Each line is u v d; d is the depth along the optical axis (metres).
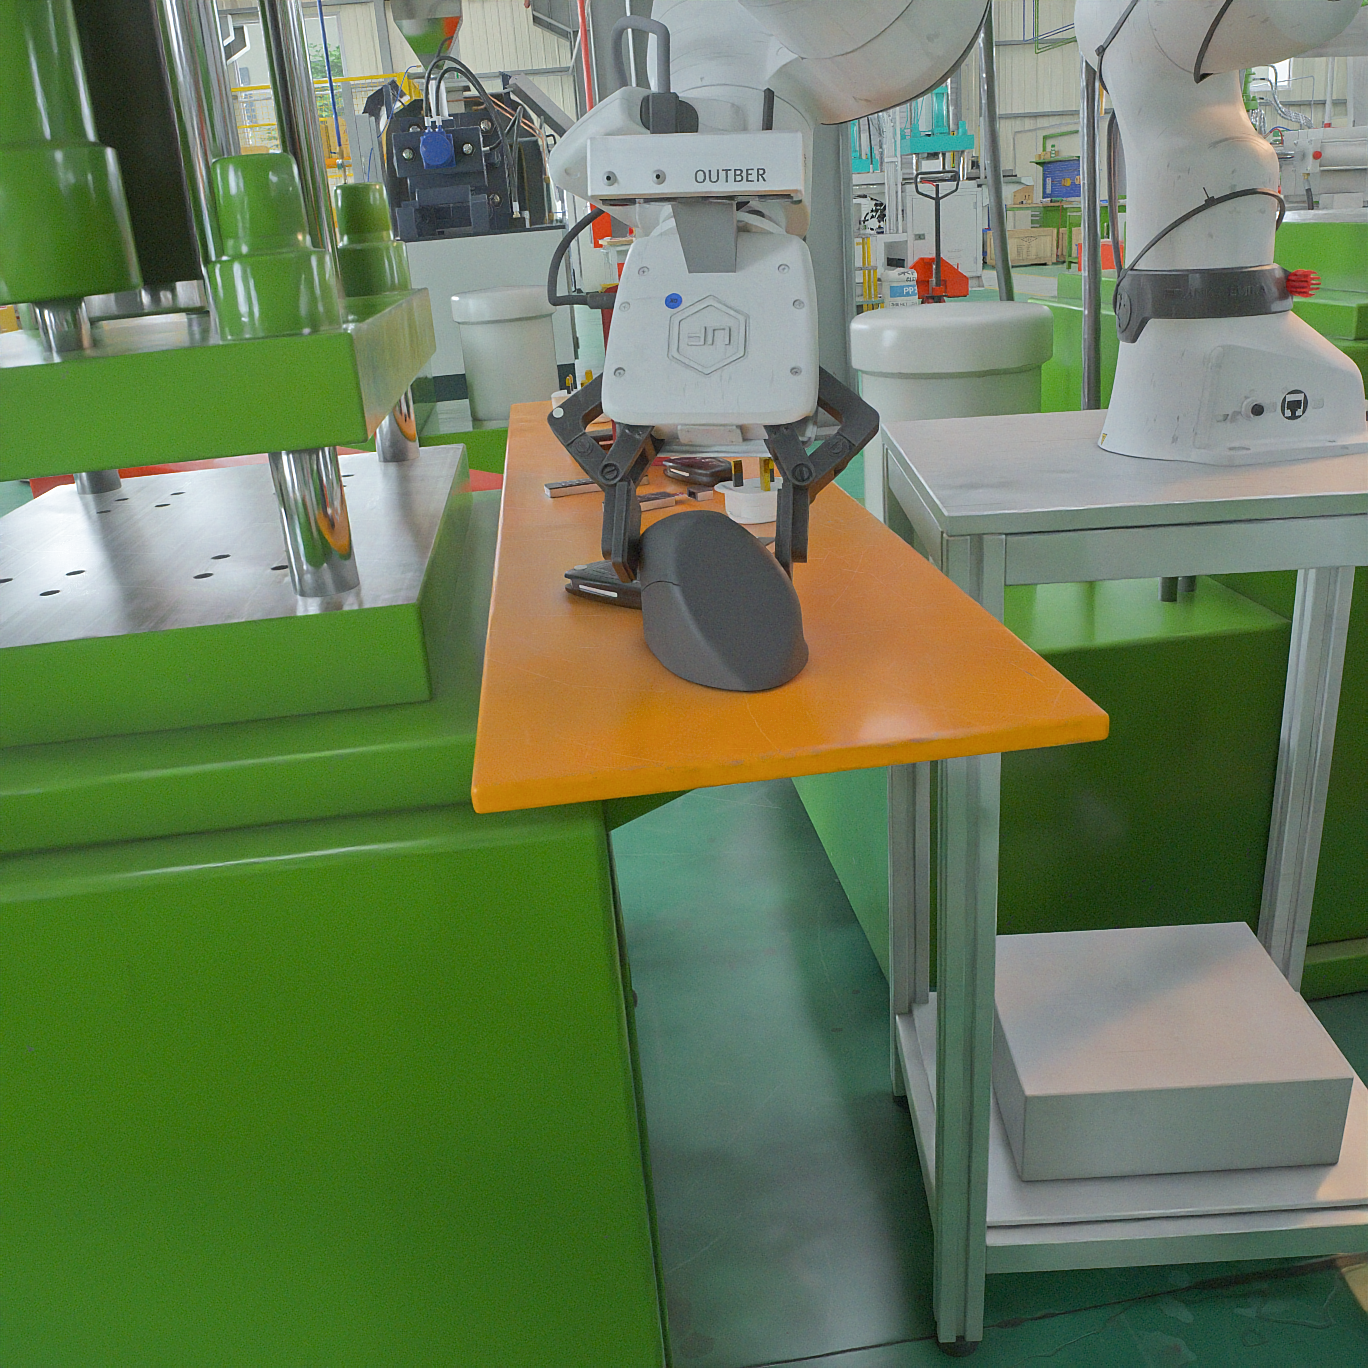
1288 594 1.457
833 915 1.864
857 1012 1.635
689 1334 1.176
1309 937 1.574
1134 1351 1.115
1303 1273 1.177
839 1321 1.177
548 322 3.420
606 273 13.578
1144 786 1.498
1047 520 0.837
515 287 3.371
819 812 1.927
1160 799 1.507
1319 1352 1.093
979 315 1.653
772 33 0.577
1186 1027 1.158
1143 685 1.449
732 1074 1.536
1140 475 0.908
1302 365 0.923
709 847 2.092
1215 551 0.843
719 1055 1.573
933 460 1.011
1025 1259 1.081
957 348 1.653
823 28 0.551
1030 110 20.935
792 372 0.571
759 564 0.549
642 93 0.557
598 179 0.518
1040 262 17.254
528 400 3.418
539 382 3.422
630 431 0.588
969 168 21.169
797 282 0.581
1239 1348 1.106
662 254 0.592
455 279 5.729
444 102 6.236
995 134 1.853
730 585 0.544
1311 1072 1.083
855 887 1.715
